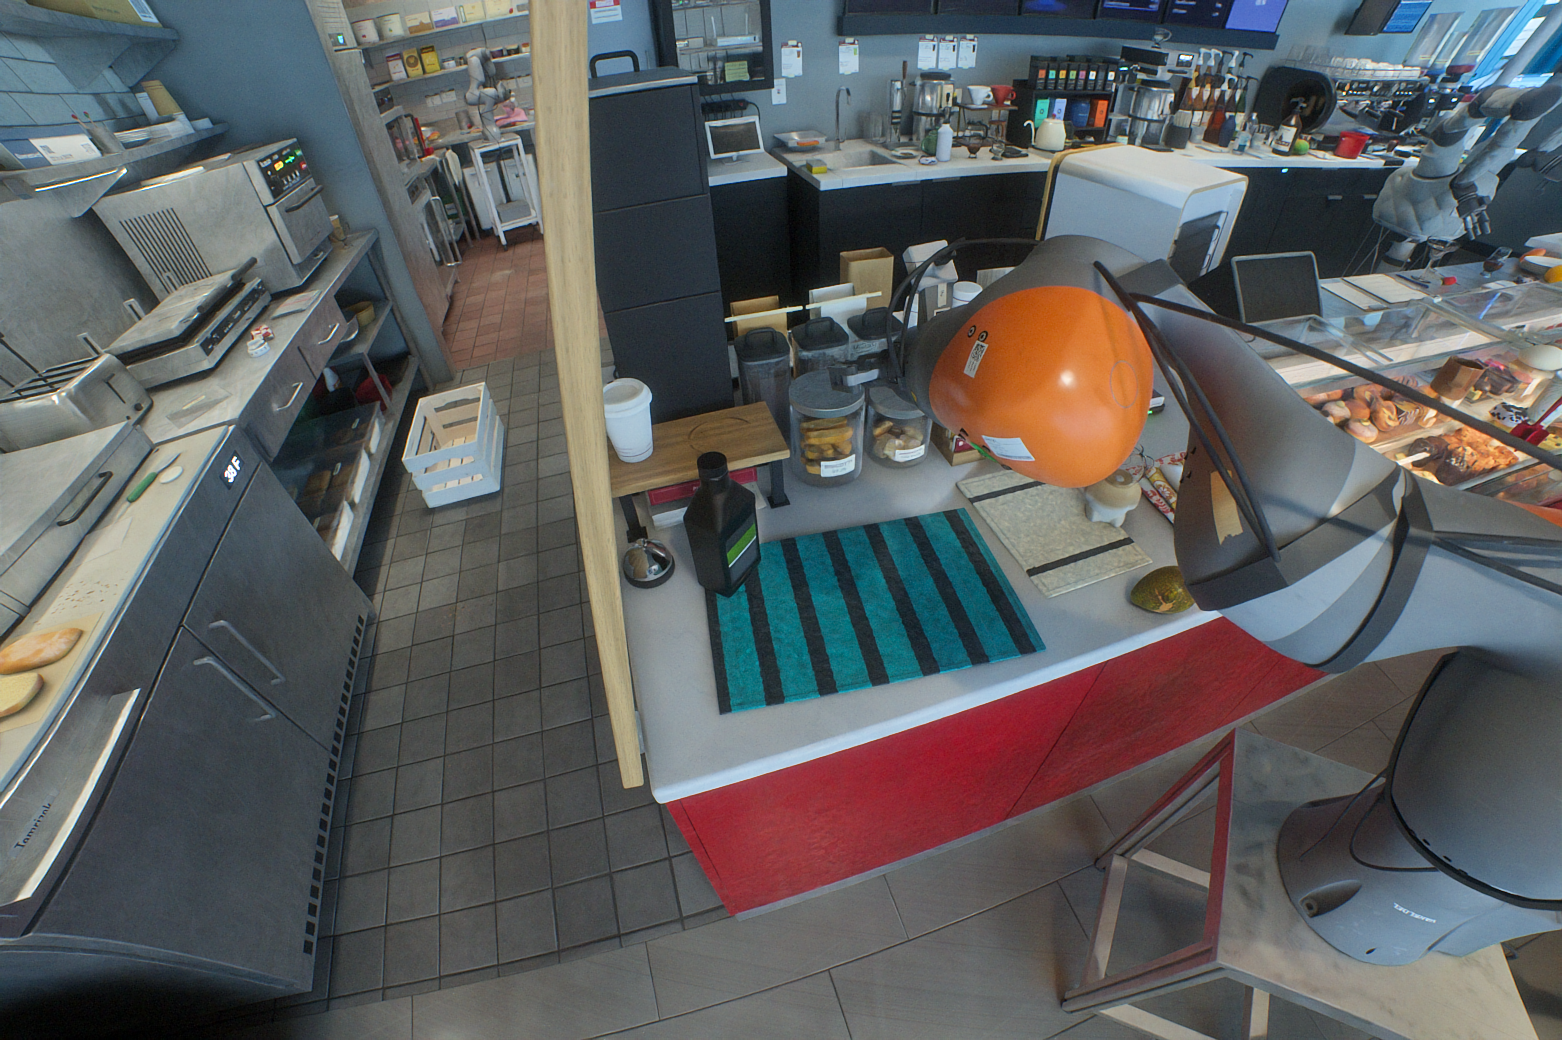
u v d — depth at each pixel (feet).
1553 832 0.821
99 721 2.773
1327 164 9.793
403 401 9.093
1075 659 2.766
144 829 2.861
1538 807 0.832
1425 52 10.109
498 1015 4.020
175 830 3.067
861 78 9.236
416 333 9.975
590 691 6.052
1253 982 2.265
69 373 4.408
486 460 7.995
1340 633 0.969
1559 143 6.741
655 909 4.588
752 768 2.502
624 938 4.434
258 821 3.812
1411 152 10.408
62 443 4.007
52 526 3.366
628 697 1.951
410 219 10.439
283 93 6.919
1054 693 3.012
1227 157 9.362
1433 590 0.873
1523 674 0.888
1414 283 6.519
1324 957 2.207
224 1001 3.544
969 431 1.285
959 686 2.703
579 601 6.883
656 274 3.063
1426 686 1.099
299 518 5.372
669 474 3.207
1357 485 0.924
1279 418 1.003
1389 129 10.819
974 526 3.385
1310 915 2.305
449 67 14.619
